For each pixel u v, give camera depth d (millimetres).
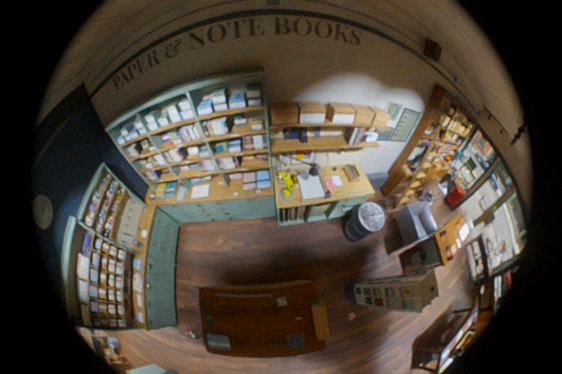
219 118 1281
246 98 1273
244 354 718
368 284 1295
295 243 2388
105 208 909
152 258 1440
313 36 837
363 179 2083
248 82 1142
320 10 610
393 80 1134
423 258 1706
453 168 1595
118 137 1002
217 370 772
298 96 1350
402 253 2051
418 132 1664
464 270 1148
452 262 1500
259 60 1003
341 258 2177
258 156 1807
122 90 730
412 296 597
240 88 1177
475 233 1608
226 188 2011
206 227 2541
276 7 593
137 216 1594
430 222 1721
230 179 2108
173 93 844
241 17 633
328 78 1194
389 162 2461
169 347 847
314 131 1674
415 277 731
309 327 946
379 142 1990
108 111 792
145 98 952
